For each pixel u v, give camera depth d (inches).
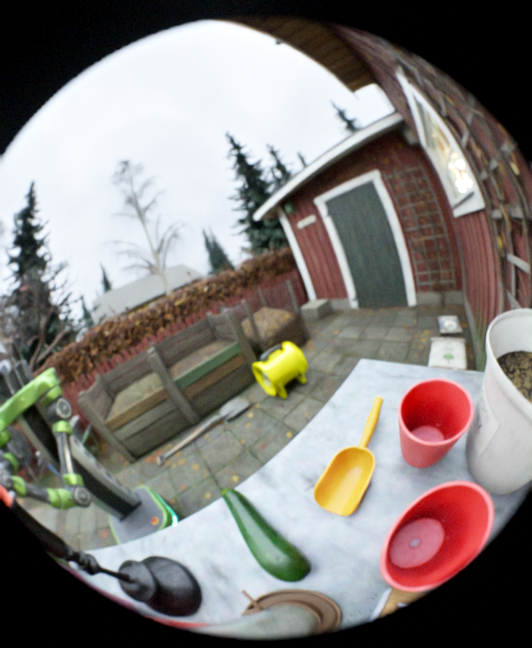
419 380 10.79
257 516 5.76
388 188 62.61
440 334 52.66
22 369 11.27
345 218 92.81
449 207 39.40
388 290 94.28
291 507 6.69
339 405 13.07
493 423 2.14
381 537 2.95
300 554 3.23
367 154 57.73
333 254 114.05
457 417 4.81
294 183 89.98
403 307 89.56
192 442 56.25
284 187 96.64
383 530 3.27
